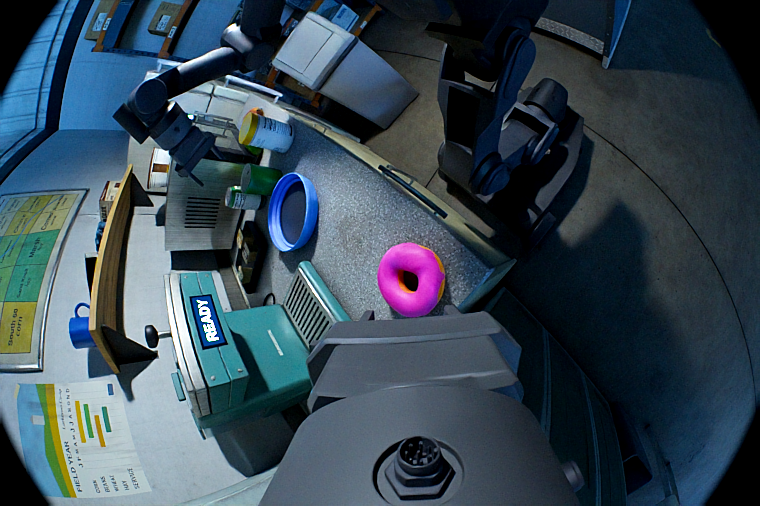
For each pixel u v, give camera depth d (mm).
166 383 392
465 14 168
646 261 576
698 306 331
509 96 325
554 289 890
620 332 657
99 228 374
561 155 704
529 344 616
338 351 106
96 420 167
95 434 140
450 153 564
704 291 306
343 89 1020
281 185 530
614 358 662
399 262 310
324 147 457
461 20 181
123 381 299
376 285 384
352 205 411
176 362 284
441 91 423
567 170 697
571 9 361
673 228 456
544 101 577
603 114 627
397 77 1078
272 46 340
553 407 391
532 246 818
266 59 366
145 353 388
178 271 672
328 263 457
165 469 224
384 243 371
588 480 204
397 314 361
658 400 421
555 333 879
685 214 393
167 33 599
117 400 252
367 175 387
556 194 743
